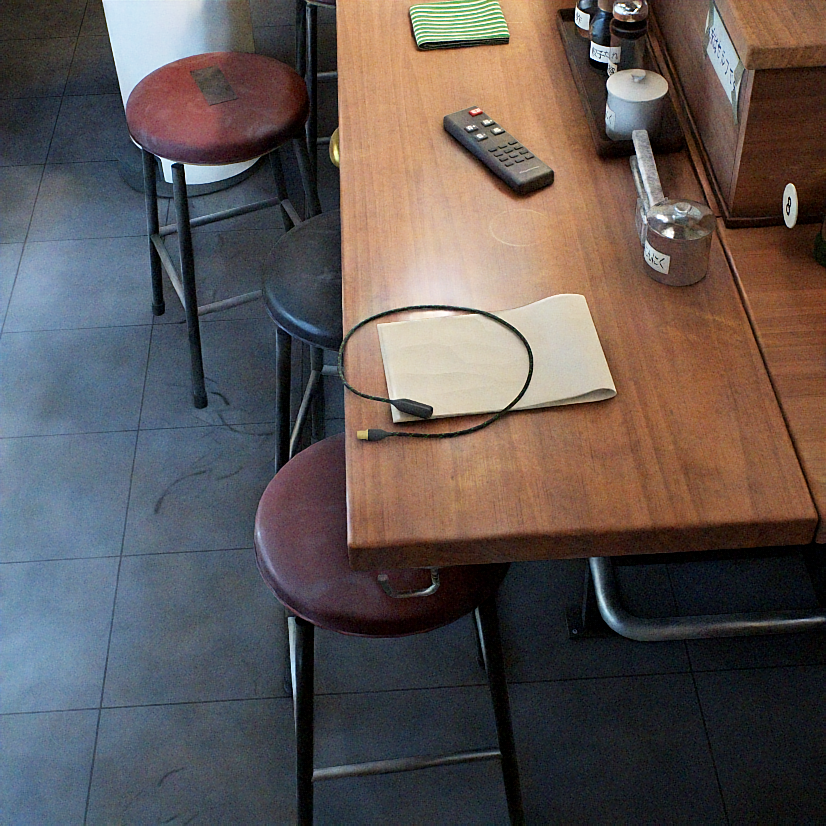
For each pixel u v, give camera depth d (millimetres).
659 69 1765
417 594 1261
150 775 1959
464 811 1904
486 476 1244
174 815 1912
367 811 1908
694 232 1393
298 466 1640
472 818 1895
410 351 1369
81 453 2438
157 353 2630
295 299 1875
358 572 1516
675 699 2027
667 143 1607
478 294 1436
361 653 2104
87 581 2224
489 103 1710
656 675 2059
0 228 2943
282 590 1531
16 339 2672
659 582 2188
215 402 2525
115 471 2403
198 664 2098
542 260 1475
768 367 1343
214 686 2067
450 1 1886
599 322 1397
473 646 2107
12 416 2513
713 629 1883
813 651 2082
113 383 2571
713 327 1386
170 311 2722
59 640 2139
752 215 1503
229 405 2518
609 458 1256
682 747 1968
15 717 2037
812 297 1416
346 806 1914
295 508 1588
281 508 1590
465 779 1940
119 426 2486
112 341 2660
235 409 2510
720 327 1386
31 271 2830
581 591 2179
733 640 2102
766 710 2009
